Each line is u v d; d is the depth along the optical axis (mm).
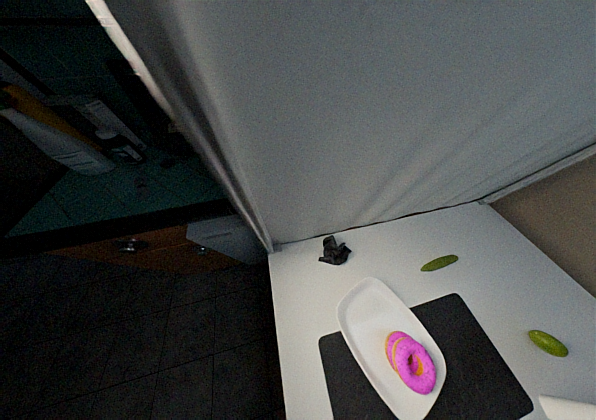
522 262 545
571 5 123
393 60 134
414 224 630
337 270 509
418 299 462
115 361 791
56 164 1590
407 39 123
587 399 336
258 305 995
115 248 445
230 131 158
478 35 128
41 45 369
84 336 844
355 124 185
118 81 456
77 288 987
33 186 1508
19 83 414
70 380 737
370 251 553
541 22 132
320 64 122
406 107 180
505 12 117
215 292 1028
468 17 117
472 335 407
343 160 239
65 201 384
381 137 216
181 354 828
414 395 328
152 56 79
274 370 810
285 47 109
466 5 110
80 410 681
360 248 558
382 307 437
